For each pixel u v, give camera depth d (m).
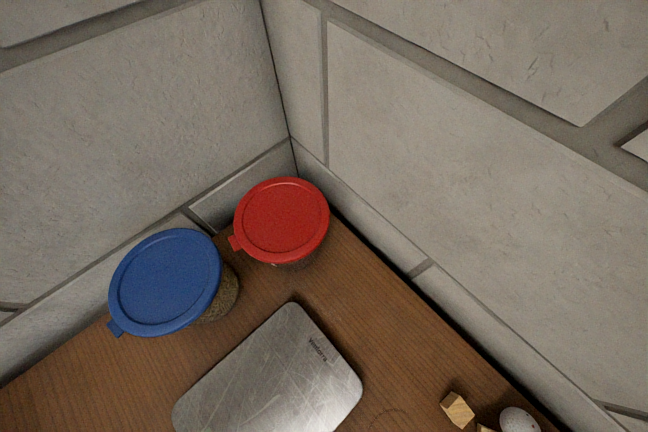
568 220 0.161
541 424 0.317
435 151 0.209
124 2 0.192
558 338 0.240
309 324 0.357
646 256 0.141
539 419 0.319
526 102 0.140
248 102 0.329
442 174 0.220
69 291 0.337
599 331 0.198
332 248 0.428
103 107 0.227
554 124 0.137
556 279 0.198
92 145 0.241
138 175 0.293
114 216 0.307
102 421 0.322
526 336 0.278
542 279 0.209
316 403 0.314
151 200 0.329
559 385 0.291
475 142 0.176
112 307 0.273
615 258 0.154
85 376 0.345
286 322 0.358
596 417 0.275
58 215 0.262
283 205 0.333
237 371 0.331
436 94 0.176
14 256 0.260
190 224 0.411
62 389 0.339
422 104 0.190
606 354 0.207
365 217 0.412
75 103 0.212
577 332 0.216
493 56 0.135
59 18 0.175
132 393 0.336
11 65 0.177
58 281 0.315
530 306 0.241
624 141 0.118
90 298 0.371
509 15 0.120
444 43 0.150
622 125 0.117
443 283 0.350
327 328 0.371
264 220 0.323
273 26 0.271
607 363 0.213
